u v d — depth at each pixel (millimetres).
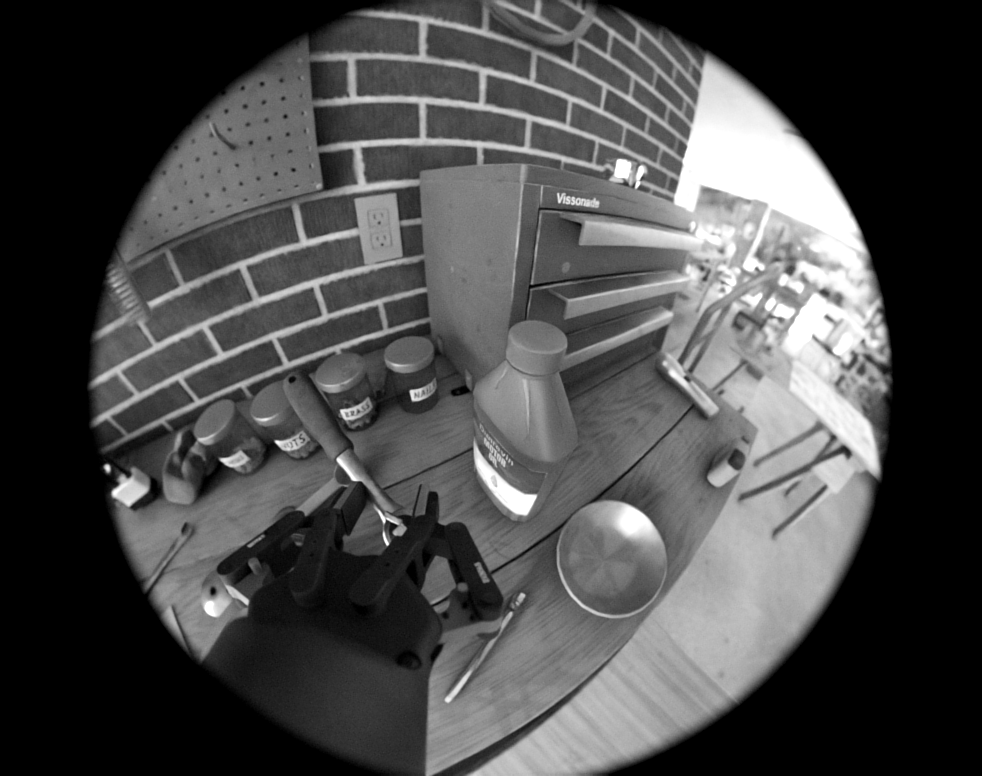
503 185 196
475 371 406
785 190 2422
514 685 158
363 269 405
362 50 167
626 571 236
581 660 173
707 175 4149
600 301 283
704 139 2200
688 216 328
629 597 206
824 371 2369
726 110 1221
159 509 209
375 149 283
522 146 385
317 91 183
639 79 343
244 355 355
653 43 268
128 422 238
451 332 438
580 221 200
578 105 357
